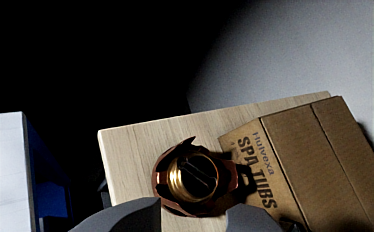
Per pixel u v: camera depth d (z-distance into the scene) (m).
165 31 1.408
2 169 0.207
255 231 0.080
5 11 1.140
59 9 1.245
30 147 0.252
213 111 0.378
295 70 0.665
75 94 1.133
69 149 1.024
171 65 1.400
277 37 0.701
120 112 1.201
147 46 1.454
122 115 1.199
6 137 0.218
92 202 0.982
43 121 1.021
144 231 0.107
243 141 0.304
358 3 0.499
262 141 0.274
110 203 0.871
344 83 0.552
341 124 0.339
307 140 0.290
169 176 0.263
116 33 1.388
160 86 1.377
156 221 0.122
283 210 0.265
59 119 1.055
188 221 0.288
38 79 1.082
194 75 1.183
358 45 0.513
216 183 0.263
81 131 1.077
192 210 0.295
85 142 1.066
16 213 0.199
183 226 0.283
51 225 0.720
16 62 1.068
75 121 1.083
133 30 1.455
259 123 0.273
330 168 0.287
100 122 1.134
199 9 1.047
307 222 0.239
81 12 1.315
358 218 0.273
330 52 0.569
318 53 0.596
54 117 1.048
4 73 1.027
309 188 0.258
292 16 0.645
